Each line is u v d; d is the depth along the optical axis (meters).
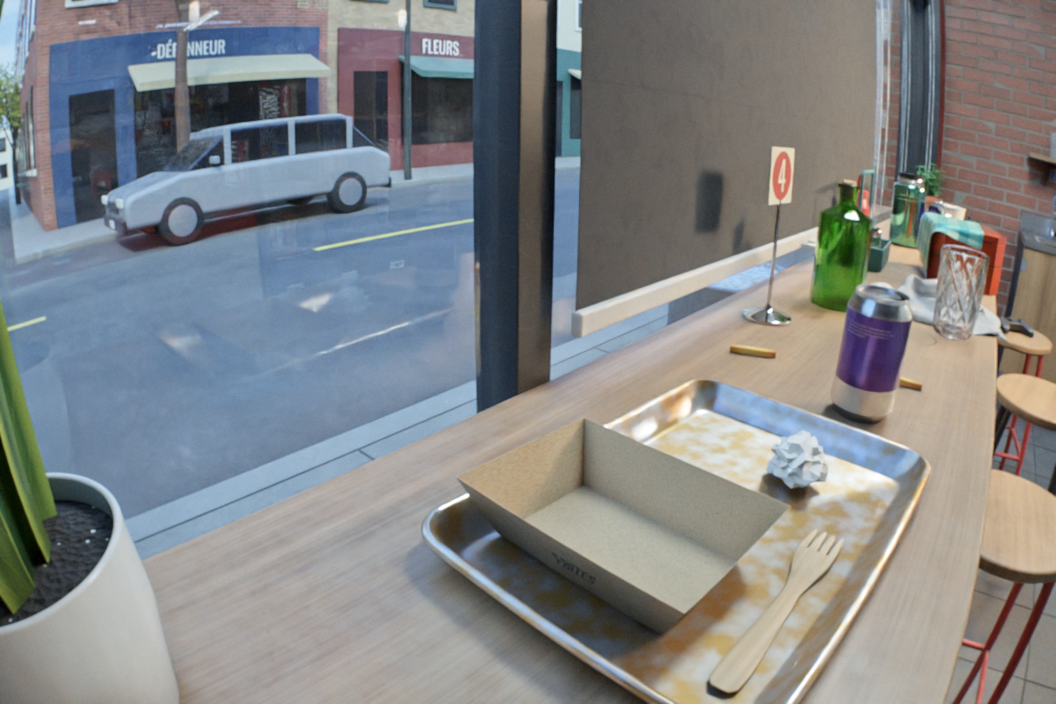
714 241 0.786
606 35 0.521
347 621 0.306
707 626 0.304
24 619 0.155
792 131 0.938
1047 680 1.023
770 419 0.512
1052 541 0.703
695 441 0.498
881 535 0.352
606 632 0.303
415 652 0.288
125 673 0.180
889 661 0.261
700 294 1.836
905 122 2.643
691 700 0.256
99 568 0.177
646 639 0.297
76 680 0.157
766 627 0.294
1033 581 0.650
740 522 0.355
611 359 0.667
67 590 0.176
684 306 1.903
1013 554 0.697
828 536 0.370
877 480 0.429
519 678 0.275
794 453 0.414
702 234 0.754
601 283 0.610
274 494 1.993
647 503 0.400
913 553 0.343
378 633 0.299
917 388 0.588
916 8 2.337
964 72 2.588
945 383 0.604
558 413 0.547
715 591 0.330
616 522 0.394
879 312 0.480
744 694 0.256
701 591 0.328
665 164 0.648
